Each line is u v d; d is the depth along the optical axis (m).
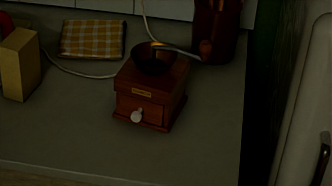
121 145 1.166
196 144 1.181
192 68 1.379
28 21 1.431
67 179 1.135
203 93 1.309
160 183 1.094
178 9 1.514
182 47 1.444
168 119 1.195
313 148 0.972
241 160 1.804
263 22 1.509
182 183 1.097
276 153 1.131
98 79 1.325
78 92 1.286
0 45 1.179
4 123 1.193
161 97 1.155
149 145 1.171
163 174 1.112
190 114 1.252
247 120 1.708
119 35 1.449
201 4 1.329
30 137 1.166
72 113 1.231
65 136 1.176
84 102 1.261
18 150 1.136
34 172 1.119
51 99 1.262
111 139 1.178
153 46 1.164
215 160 1.149
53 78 1.319
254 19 1.501
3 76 1.221
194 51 1.399
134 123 1.216
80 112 1.235
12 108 1.231
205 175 1.117
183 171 1.121
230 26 1.334
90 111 1.239
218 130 1.218
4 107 1.231
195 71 1.371
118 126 1.209
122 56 1.384
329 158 0.980
